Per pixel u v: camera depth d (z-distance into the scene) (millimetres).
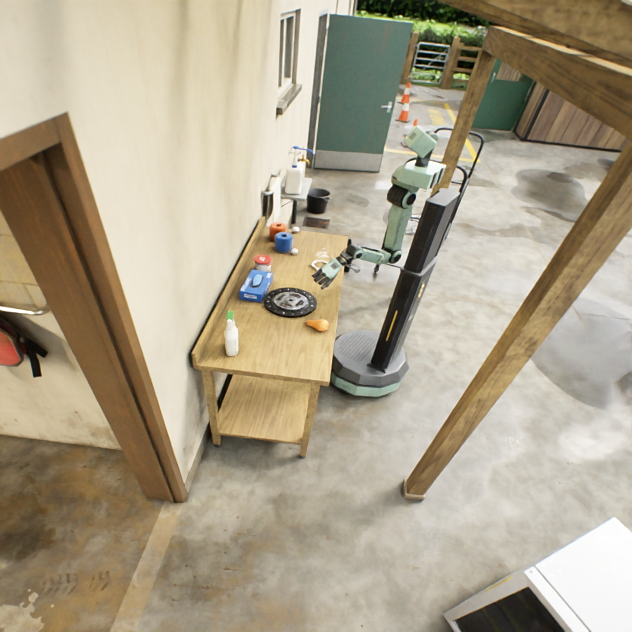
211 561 2001
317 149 6079
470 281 4210
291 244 2668
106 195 996
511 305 3942
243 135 2129
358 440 2614
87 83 858
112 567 1943
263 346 1992
